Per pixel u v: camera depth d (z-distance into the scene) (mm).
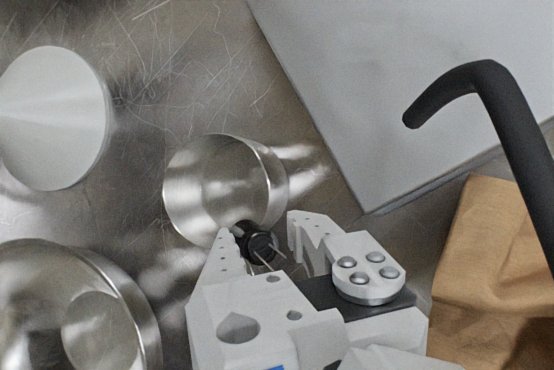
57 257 424
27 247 395
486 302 258
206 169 400
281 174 363
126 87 425
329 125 304
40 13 453
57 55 433
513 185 290
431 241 345
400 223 352
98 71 434
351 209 363
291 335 131
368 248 164
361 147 298
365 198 298
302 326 132
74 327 448
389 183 293
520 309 256
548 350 315
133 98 423
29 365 446
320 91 305
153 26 414
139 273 425
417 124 64
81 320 445
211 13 396
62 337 452
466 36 277
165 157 414
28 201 464
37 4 454
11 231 472
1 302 434
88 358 443
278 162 369
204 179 401
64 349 452
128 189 427
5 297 435
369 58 295
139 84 420
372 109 295
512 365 328
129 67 423
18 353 445
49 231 456
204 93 400
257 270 389
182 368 414
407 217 350
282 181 362
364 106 296
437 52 282
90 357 443
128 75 424
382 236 356
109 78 430
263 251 213
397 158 291
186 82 405
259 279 155
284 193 366
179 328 414
